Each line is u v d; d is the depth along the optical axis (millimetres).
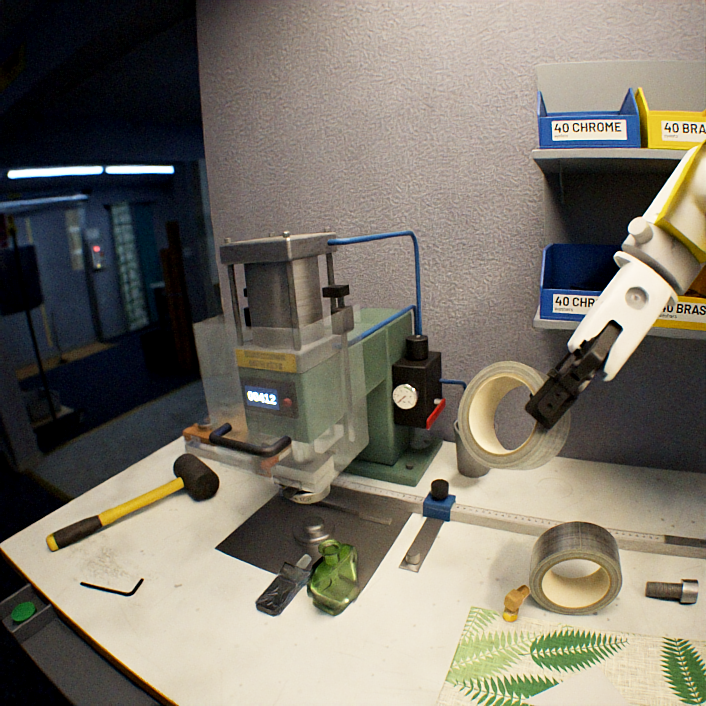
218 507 720
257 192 935
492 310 774
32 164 2433
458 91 678
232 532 653
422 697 371
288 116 842
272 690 389
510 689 363
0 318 2315
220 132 932
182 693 381
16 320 4976
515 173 681
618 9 508
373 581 540
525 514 636
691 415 646
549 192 648
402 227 807
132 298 6480
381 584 534
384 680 396
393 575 548
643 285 325
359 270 877
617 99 548
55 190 5151
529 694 353
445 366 851
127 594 516
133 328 6484
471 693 367
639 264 334
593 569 502
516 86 631
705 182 281
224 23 837
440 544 597
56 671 415
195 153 3621
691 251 312
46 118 2370
